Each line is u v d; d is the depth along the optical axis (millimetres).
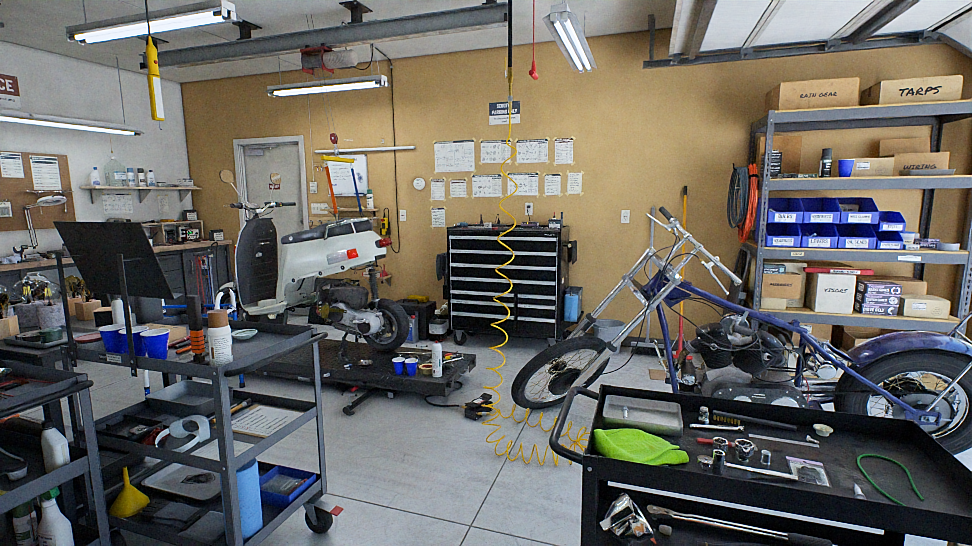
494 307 4317
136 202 5282
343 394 3121
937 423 2326
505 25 3160
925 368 2337
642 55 4062
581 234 4446
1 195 4157
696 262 4162
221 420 1520
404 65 4767
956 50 3406
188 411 1942
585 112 4278
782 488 931
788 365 3491
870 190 3686
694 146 4035
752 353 2560
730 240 4051
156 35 4039
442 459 2586
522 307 4231
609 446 1121
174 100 5654
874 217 3197
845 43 3383
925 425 2389
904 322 3214
